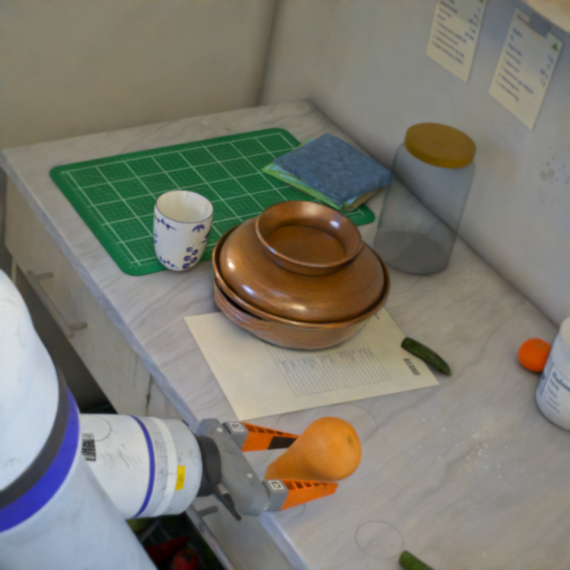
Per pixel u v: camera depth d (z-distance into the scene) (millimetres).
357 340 1738
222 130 2140
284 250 1685
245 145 2106
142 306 1721
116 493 1140
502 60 1825
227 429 1304
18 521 725
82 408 2422
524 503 1533
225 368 1645
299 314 1621
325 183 1996
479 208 1943
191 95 2332
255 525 1509
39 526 773
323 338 1653
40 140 2203
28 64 2094
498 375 1729
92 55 2156
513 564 1448
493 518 1504
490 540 1474
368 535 1450
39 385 685
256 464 1514
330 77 2210
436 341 1767
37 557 802
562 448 1627
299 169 2023
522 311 1860
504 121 1852
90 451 1125
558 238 1806
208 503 1610
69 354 2315
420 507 1500
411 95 2027
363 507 1485
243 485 1221
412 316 1805
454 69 1921
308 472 1311
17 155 1974
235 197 1973
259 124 2178
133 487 1148
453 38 1907
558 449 1625
